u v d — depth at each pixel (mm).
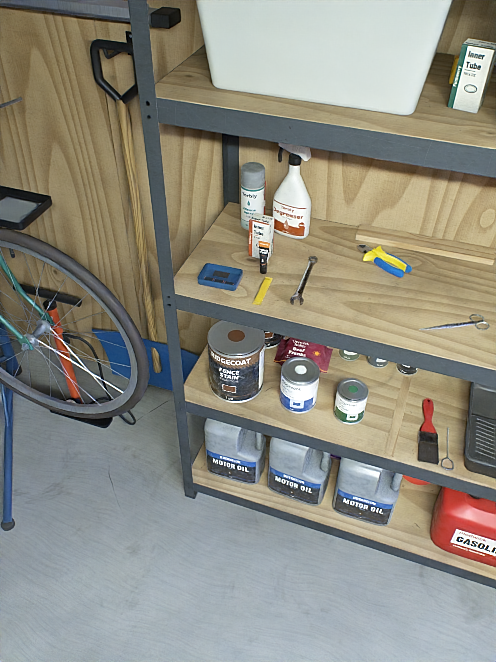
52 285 2319
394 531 1882
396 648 1723
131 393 1701
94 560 1907
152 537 1967
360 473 1751
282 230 1631
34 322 2515
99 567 1891
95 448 2226
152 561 1906
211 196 1797
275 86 1115
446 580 1870
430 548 1842
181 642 1729
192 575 1874
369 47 1006
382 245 1613
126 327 1513
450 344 1331
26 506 2047
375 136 1035
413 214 1611
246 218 1640
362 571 1889
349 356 1836
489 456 1530
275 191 1710
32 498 2070
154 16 1415
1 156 1979
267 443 2128
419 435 1622
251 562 1907
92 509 2040
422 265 1548
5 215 1829
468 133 1024
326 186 1645
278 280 1496
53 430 2286
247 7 1026
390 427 1656
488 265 1550
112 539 1960
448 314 1406
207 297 1444
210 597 1824
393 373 1811
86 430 2287
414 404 1721
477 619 1785
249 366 1631
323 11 992
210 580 1863
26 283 2365
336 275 1513
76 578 1864
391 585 1857
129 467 2166
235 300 1437
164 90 1154
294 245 1610
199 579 1865
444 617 1788
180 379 1662
